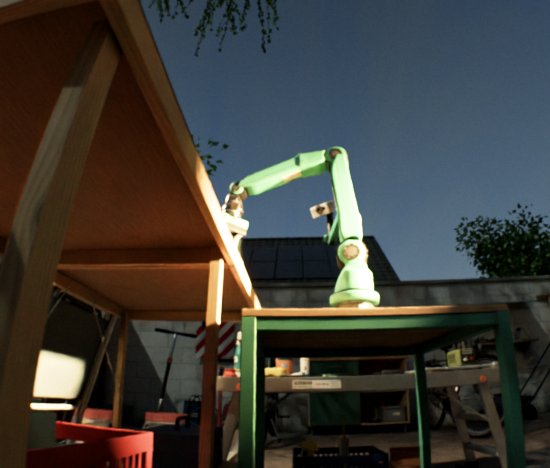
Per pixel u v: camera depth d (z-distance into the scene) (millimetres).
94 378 1451
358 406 3933
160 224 793
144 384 4660
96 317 1306
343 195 1156
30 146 530
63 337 1232
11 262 221
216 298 809
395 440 3188
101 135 516
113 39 328
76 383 1344
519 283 4804
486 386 1490
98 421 2343
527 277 4790
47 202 241
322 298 4941
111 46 326
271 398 3121
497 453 1399
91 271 1099
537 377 4312
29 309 219
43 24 337
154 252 916
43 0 274
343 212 1135
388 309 770
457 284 4874
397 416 3903
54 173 249
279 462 2270
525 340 4257
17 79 404
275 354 1273
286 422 4389
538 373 4329
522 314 4641
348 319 766
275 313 773
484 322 754
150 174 614
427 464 1117
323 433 4114
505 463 1348
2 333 201
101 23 324
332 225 1721
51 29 344
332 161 1216
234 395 1560
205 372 745
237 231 1220
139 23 331
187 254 908
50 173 249
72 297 1269
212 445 701
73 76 293
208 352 761
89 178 621
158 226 802
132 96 447
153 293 1318
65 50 372
